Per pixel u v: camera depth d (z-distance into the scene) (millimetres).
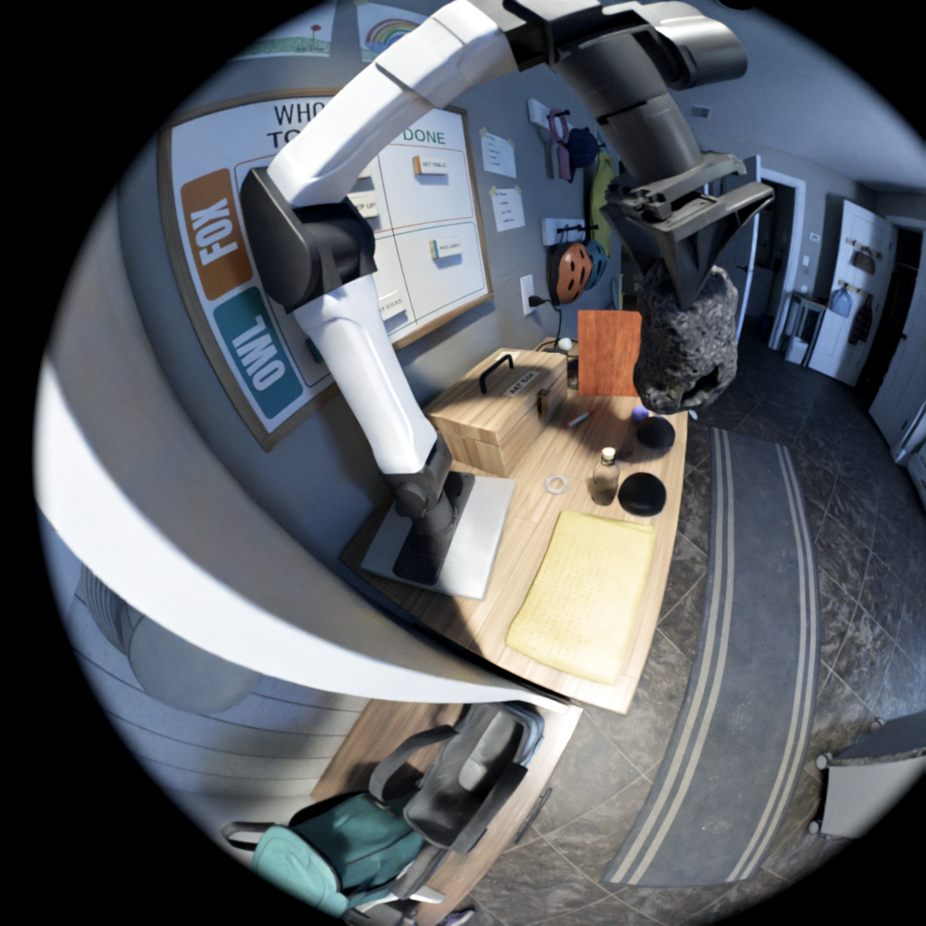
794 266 1920
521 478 498
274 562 99
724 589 990
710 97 718
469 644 305
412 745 193
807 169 1061
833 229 1347
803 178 1171
